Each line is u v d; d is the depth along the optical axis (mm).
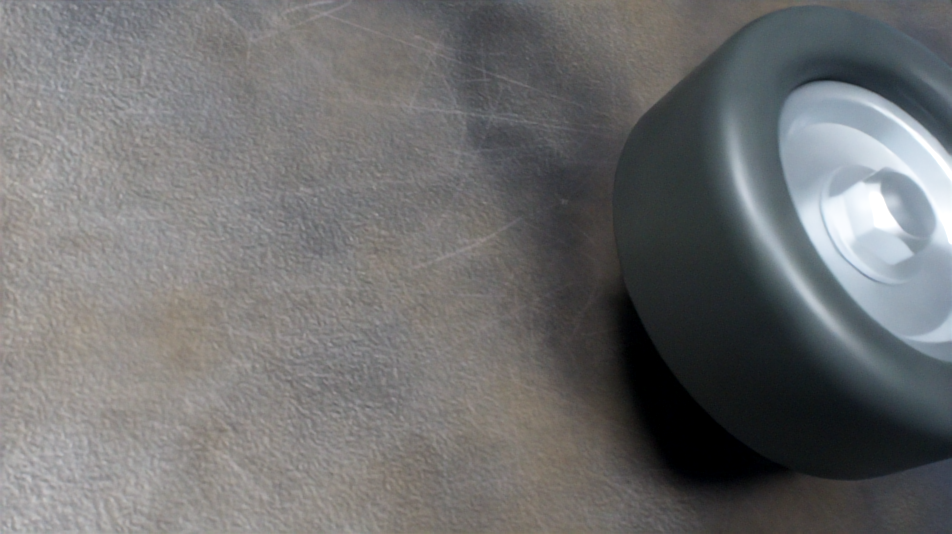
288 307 117
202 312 112
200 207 117
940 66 125
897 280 113
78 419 101
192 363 109
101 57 120
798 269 96
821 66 116
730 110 102
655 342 111
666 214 107
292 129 128
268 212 122
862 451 105
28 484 96
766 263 96
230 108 125
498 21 155
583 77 159
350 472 112
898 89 124
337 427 114
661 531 129
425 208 133
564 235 143
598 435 131
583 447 129
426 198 134
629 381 137
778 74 108
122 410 103
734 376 105
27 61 115
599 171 152
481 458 121
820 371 97
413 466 117
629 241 113
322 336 118
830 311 95
